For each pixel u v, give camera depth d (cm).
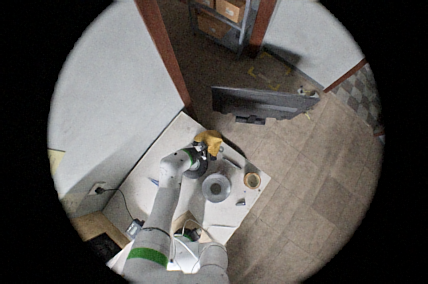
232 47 184.5
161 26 45.7
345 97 186.7
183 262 59.5
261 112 153.6
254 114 161.4
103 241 74.9
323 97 186.1
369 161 168.9
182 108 105.3
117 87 48.3
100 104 46.3
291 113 146.3
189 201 89.6
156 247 38.1
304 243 150.2
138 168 93.3
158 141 96.9
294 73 192.5
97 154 59.0
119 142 68.0
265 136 174.8
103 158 64.1
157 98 73.0
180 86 82.0
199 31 190.1
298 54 169.5
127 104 57.8
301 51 163.4
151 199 89.6
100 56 36.2
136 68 50.3
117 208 88.0
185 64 193.6
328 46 136.0
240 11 135.7
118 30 35.7
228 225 86.9
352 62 129.5
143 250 36.0
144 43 46.2
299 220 155.7
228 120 178.4
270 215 157.1
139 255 34.5
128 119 63.9
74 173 52.0
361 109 183.7
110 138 60.8
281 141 173.7
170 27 207.3
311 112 181.5
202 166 89.0
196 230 81.2
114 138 63.1
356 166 167.8
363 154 170.8
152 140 96.8
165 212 52.2
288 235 152.5
